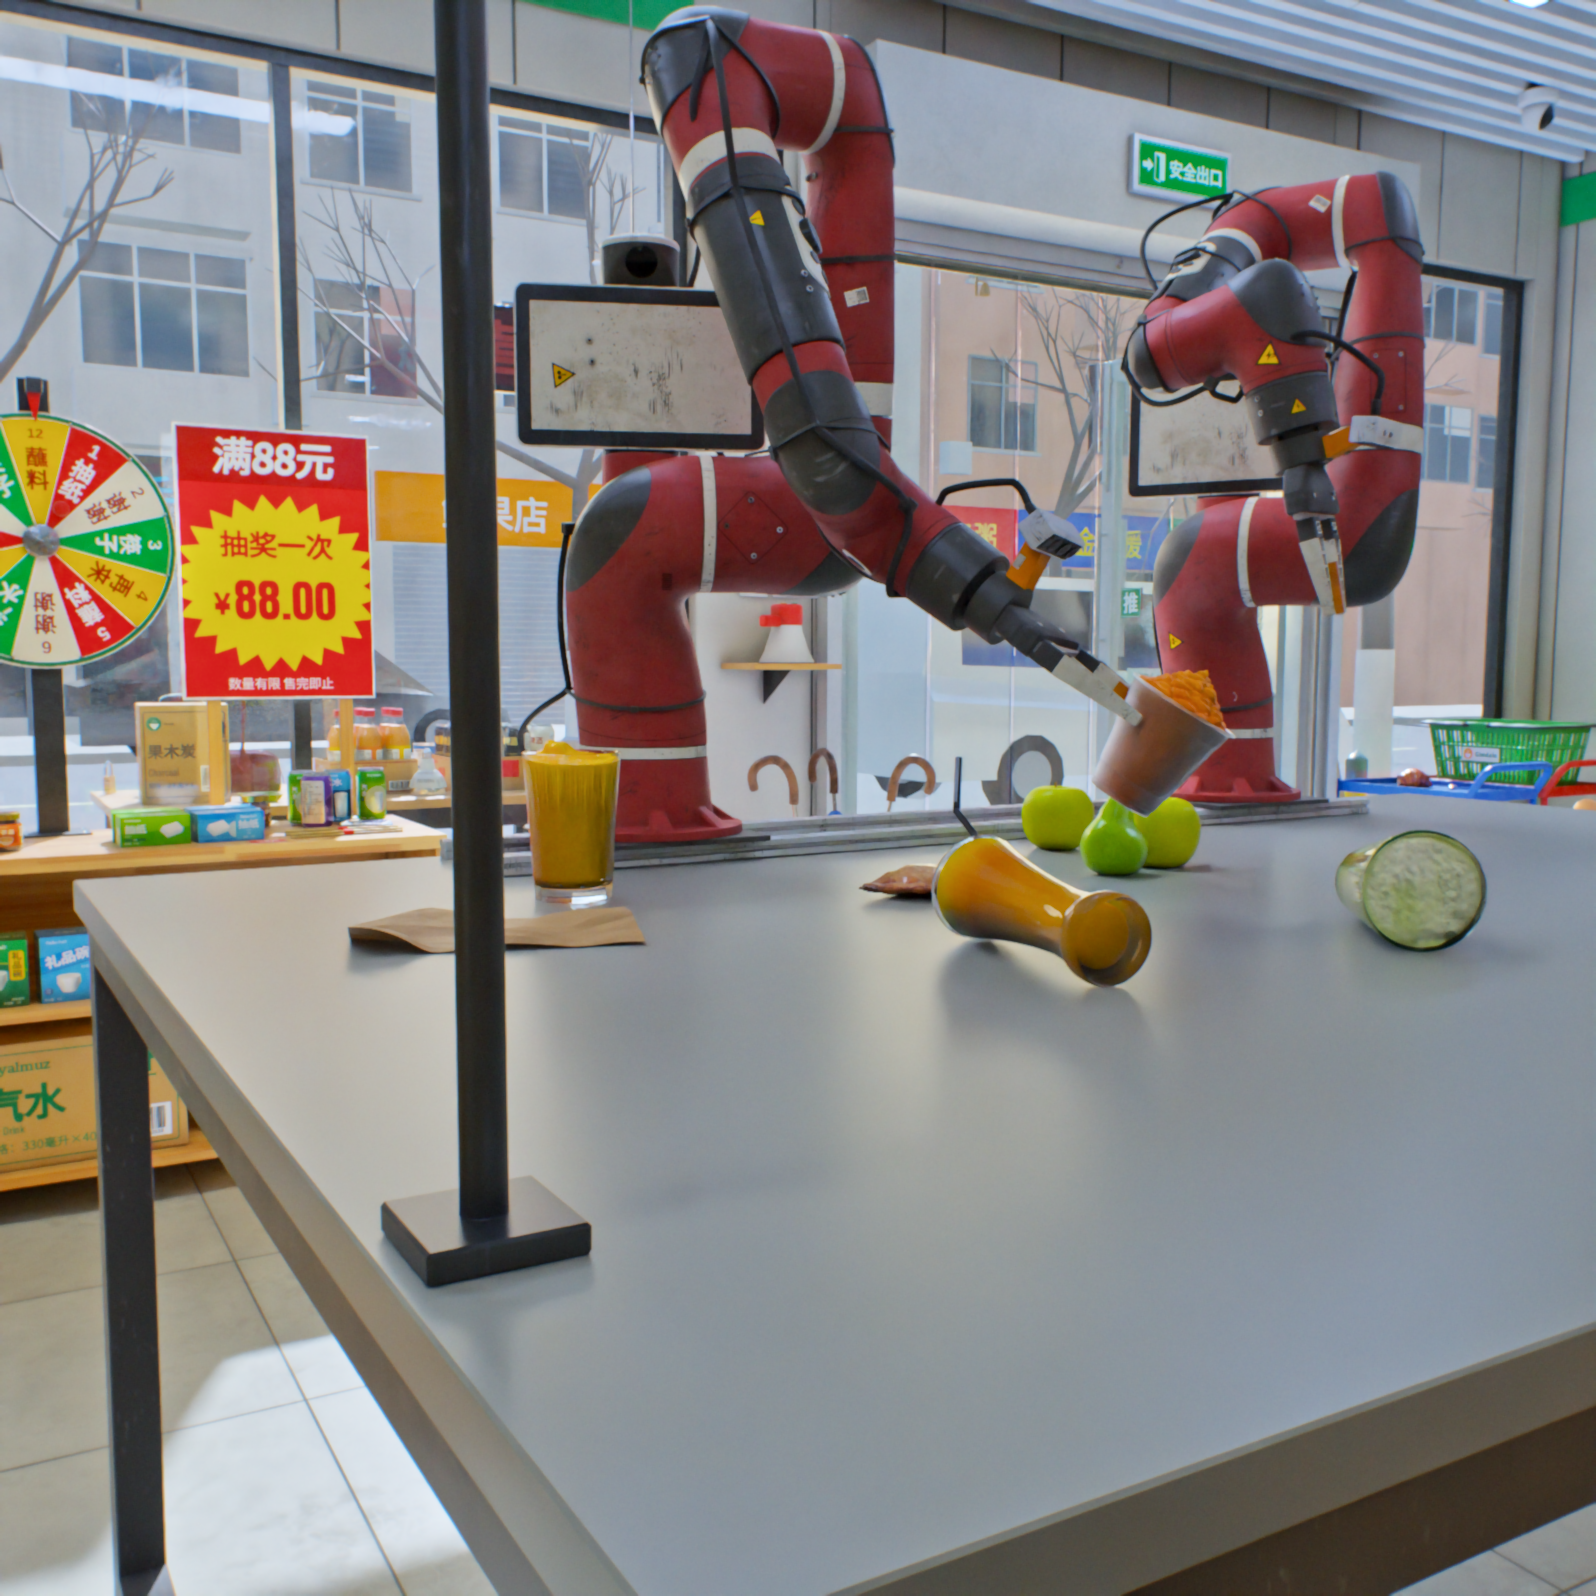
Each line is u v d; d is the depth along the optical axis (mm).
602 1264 538
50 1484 2048
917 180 3869
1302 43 4481
